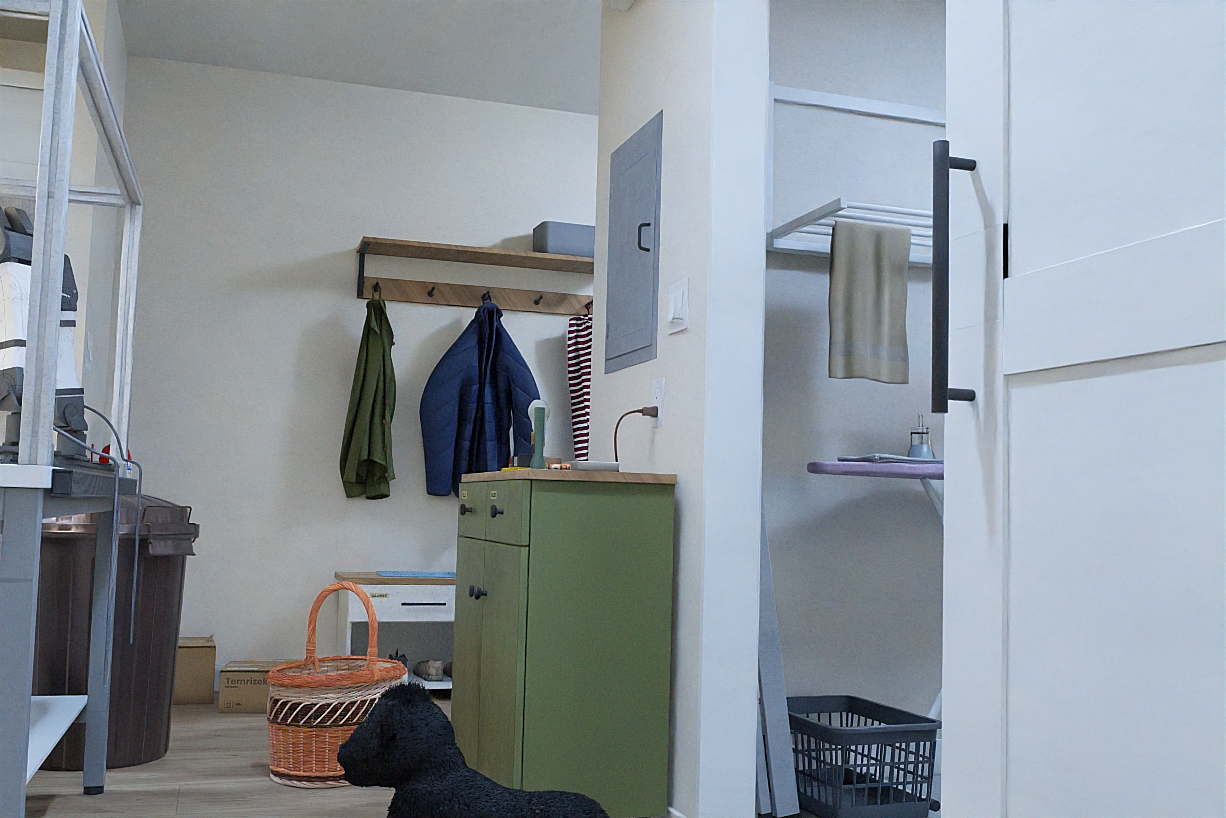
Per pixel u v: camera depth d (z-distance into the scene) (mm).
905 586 3461
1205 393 1171
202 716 4020
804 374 3404
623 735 2533
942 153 1525
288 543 4688
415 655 4780
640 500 2579
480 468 4833
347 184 4850
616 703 2533
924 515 3496
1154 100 1256
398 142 4926
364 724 1966
